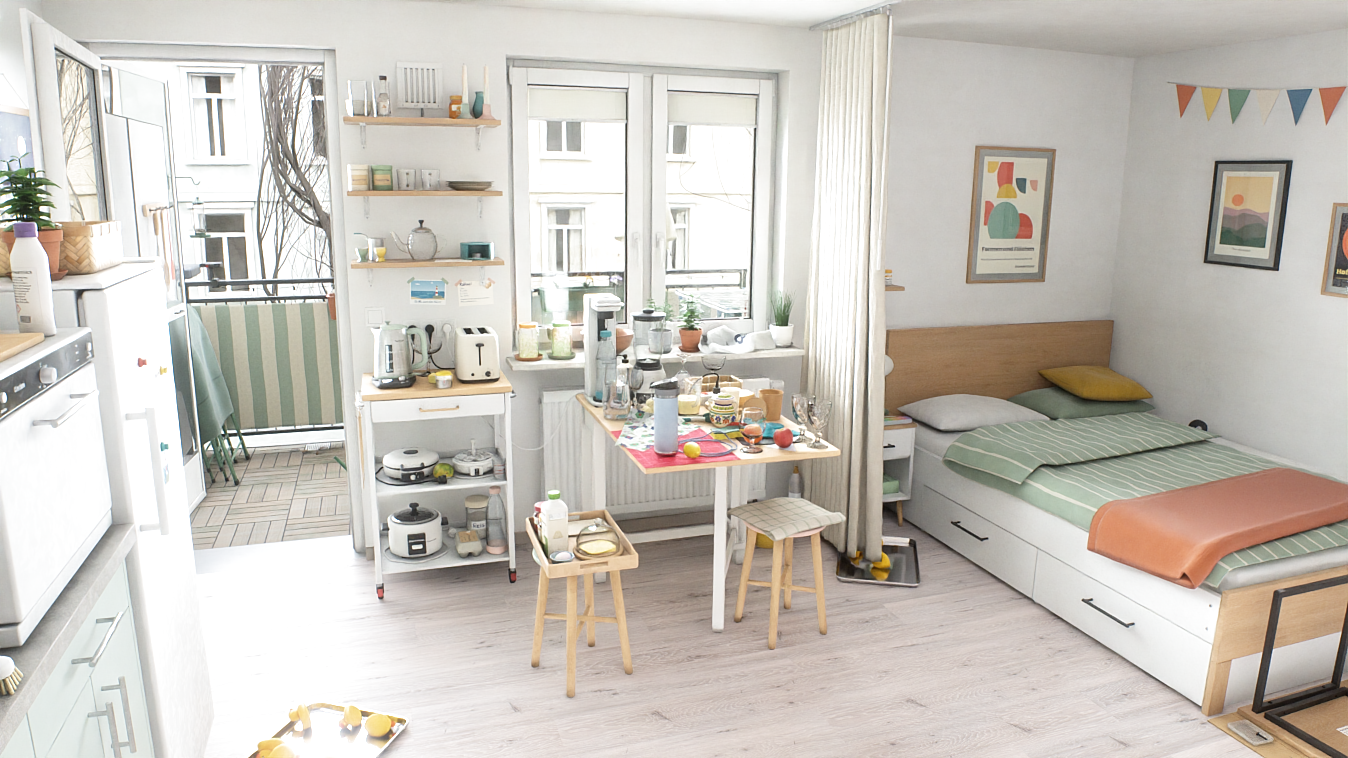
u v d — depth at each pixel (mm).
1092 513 3198
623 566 2789
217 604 3454
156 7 3233
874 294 3639
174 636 2196
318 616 3382
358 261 3519
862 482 3904
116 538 1805
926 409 4383
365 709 2748
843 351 3840
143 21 3229
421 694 2878
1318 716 2718
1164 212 4578
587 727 2720
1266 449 4093
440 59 3596
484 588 3651
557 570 2720
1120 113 4733
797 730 2716
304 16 3403
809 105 4150
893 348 4492
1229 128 4178
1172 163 4509
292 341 5443
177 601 2255
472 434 3950
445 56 3599
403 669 3025
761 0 3465
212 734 2629
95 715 1593
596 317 3631
